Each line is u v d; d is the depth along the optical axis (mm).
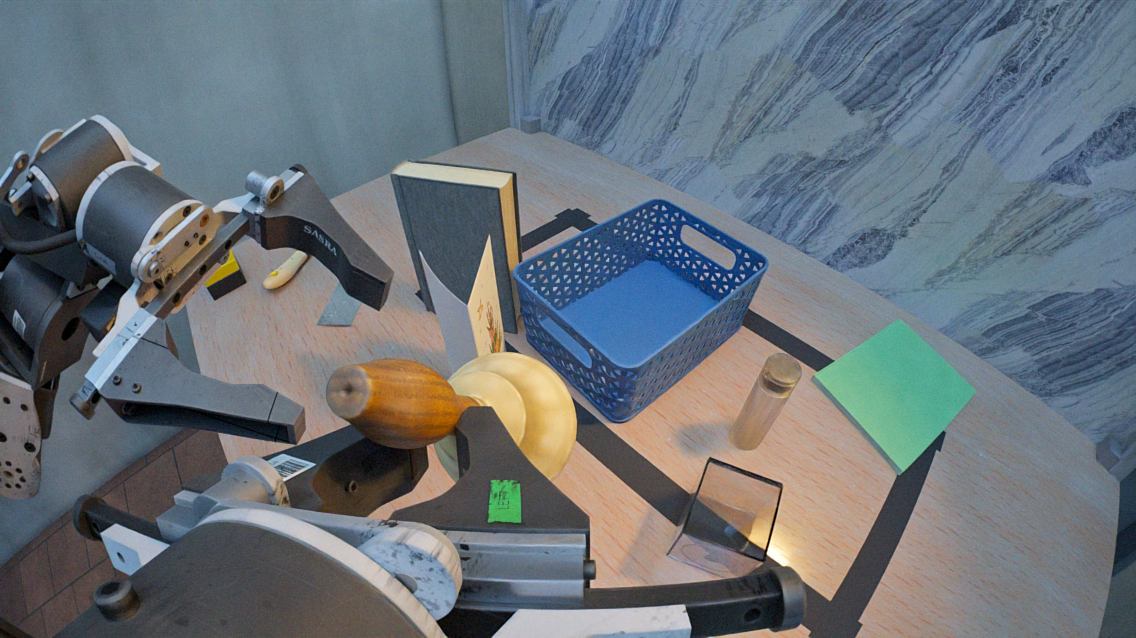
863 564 370
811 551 388
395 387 104
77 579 742
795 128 648
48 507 825
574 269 610
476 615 69
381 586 54
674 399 533
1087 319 391
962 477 424
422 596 58
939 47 423
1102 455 378
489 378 200
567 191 886
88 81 616
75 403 111
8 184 112
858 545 386
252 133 1025
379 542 58
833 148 617
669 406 526
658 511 432
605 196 873
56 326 155
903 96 496
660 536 412
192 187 964
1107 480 359
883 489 429
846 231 667
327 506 106
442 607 59
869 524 401
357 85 1180
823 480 445
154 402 128
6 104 443
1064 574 291
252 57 918
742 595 69
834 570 370
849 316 633
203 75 846
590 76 906
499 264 530
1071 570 290
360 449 124
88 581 755
